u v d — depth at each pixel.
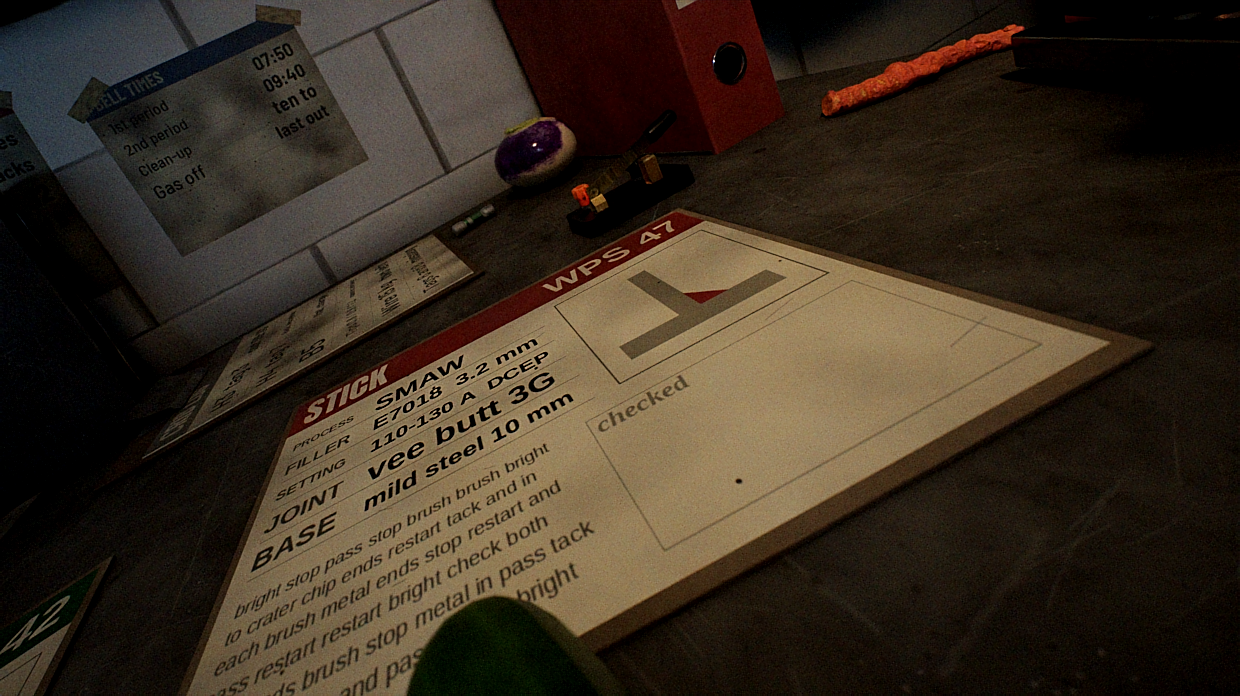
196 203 0.587
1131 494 0.101
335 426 0.275
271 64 0.591
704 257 0.260
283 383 0.373
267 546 0.207
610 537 0.141
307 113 0.609
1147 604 0.087
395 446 0.231
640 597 0.123
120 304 0.580
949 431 0.125
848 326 0.172
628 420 0.179
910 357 0.150
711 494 0.139
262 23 0.583
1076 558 0.096
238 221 0.602
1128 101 0.221
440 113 0.658
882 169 0.264
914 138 0.280
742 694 0.100
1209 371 0.114
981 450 0.120
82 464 0.426
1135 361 0.123
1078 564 0.095
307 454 0.261
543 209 0.497
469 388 0.248
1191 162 0.173
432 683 0.088
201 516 0.258
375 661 0.139
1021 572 0.098
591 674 0.083
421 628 0.142
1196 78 0.196
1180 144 0.183
